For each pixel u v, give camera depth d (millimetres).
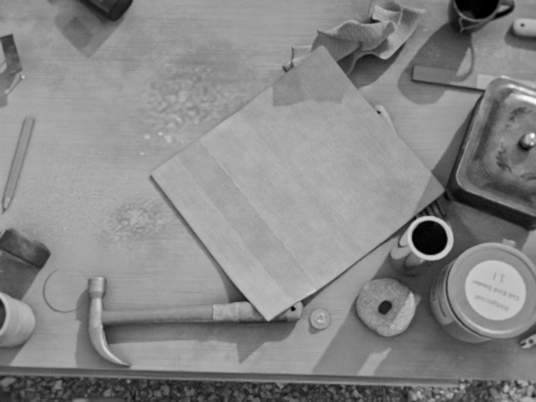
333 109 1114
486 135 1003
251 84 1142
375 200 1075
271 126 1112
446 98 1128
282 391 1779
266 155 1102
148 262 1065
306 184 1088
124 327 1038
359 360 1018
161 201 1091
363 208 1075
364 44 1094
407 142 1109
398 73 1142
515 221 1034
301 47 1156
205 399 1778
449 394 1768
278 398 1775
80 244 1074
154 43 1166
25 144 1115
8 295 1055
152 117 1130
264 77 1145
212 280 1055
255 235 1068
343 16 1173
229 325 1036
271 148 1105
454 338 1024
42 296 1054
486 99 1027
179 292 1051
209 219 1076
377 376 1013
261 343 1028
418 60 1148
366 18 1171
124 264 1064
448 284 927
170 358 1025
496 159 988
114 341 1033
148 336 1034
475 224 1070
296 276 1045
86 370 1045
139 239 1075
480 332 909
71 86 1148
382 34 1076
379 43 1105
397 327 1006
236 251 1062
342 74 1103
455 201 1052
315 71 1098
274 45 1161
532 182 978
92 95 1143
